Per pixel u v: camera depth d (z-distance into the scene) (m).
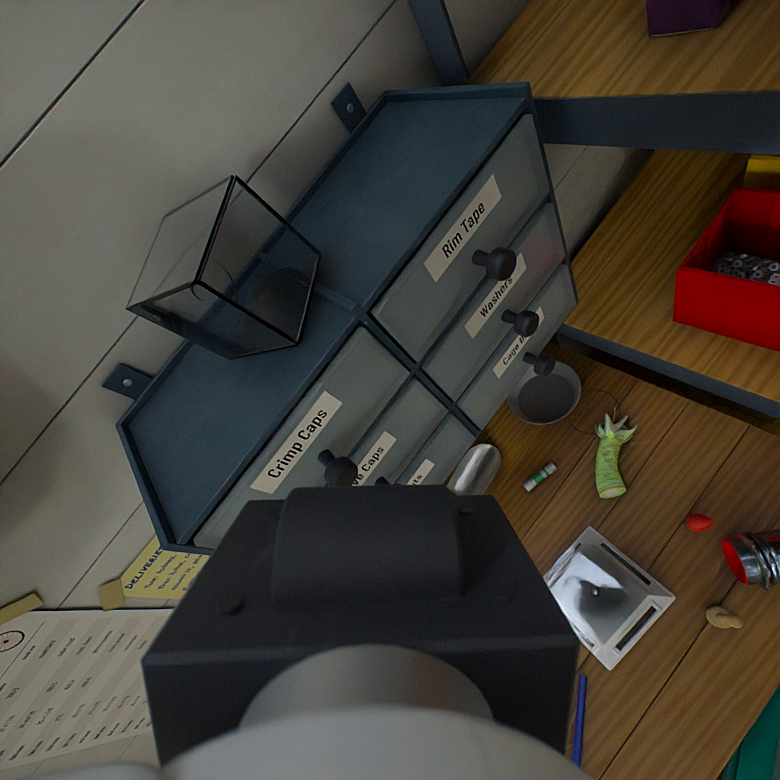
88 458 0.345
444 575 0.096
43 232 0.264
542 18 0.371
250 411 0.270
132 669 0.482
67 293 0.286
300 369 0.263
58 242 0.271
